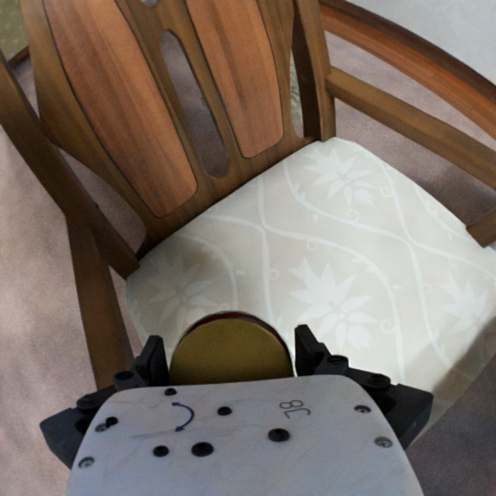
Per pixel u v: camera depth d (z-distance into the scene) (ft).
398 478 0.222
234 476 0.233
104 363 1.082
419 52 4.514
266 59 1.335
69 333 3.221
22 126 0.889
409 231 1.585
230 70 1.292
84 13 0.807
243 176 1.829
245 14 1.128
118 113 1.141
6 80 0.755
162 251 1.713
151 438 0.287
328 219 1.630
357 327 1.412
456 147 1.271
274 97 1.513
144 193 1.466
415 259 1.514
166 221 1.694
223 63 1.252
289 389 0.383
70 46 0.856
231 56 1.246
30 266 3.600
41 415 2.883
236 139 1.593
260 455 0.260
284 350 0.566
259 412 0.331
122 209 3.741
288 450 0.265
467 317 1.391
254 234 1.654
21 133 0.901
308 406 0.339
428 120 1.363
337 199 1.677
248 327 0.568
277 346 0.565
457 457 2.381
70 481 0.225
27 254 3.674
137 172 1.367
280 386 0.394
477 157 1.228
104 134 1.157
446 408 1.277
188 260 1.654
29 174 4.234
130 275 1.683
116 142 1.213
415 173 3.551
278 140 1.755
